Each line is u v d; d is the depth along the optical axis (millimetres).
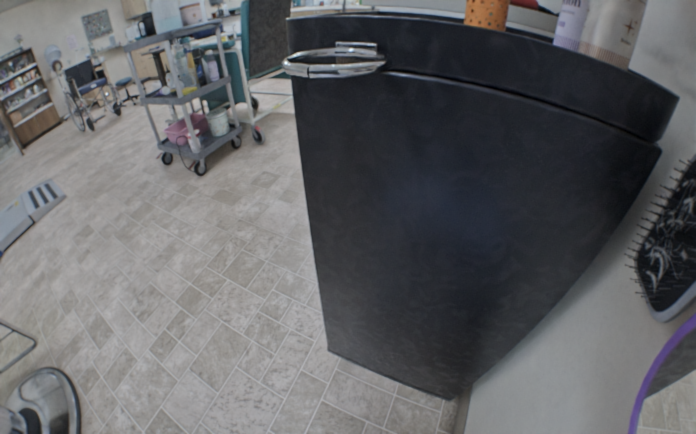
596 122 156
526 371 369
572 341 272
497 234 264
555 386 271
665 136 160
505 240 263
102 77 2663
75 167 1933
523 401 339
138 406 631
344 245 393
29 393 523
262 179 1538
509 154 210
